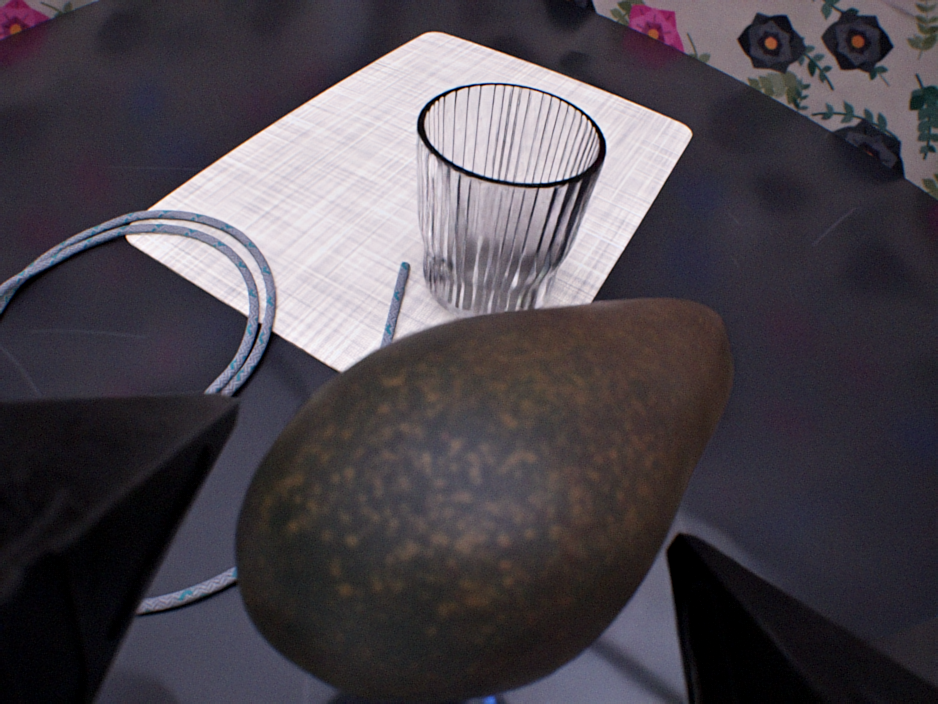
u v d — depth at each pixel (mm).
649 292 334
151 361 274
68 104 406
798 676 61
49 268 303
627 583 81
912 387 313
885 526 256
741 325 326
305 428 80
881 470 276
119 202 340
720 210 390
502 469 70
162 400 78
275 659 202
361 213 347
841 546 249
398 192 361
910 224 420
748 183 416
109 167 360
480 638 69
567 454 73
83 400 67
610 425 80
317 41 484
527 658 73
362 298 307
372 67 457
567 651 78
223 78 436
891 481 272
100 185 348
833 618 227
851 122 475
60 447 55
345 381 83
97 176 354
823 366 315
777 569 240
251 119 402
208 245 320
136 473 56
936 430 295
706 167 421
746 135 461
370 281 315
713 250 363
